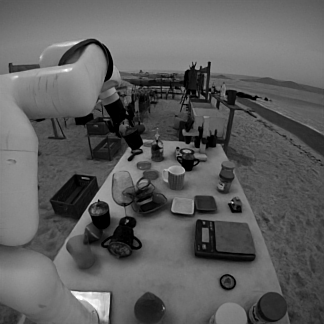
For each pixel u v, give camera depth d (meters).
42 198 1.786
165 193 0.807
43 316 0.169
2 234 0.150
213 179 0.910
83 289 0.397
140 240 0.568
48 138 3.601
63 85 0.204
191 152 1.128
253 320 0.286
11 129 0.164
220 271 0.453
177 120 4.023
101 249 0.527
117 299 0.382
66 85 0.204
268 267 0.441
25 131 0.180
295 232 1.320
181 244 0.552
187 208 0.711
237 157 2.769
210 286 0.413
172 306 0.368
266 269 0.436
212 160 1.109
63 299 0.215
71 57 0.268
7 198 0.157
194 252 0.522
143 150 1.245
